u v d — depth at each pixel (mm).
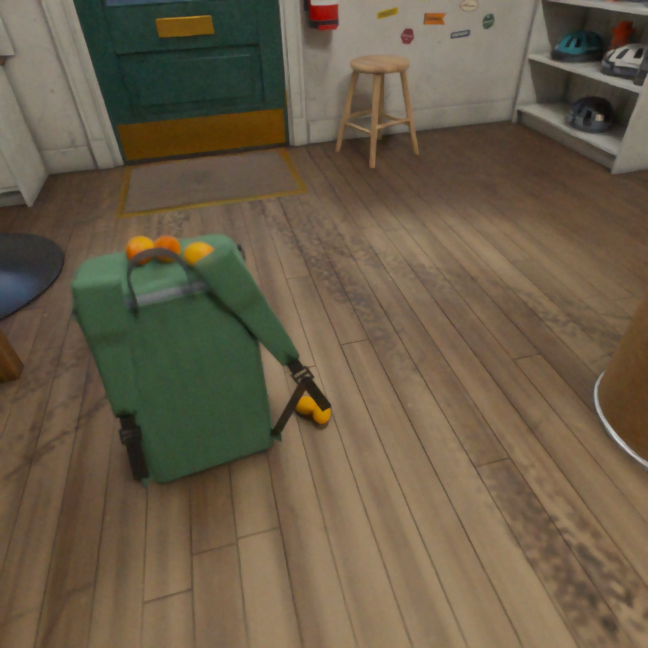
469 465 1034
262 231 1892
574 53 2403
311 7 2164
